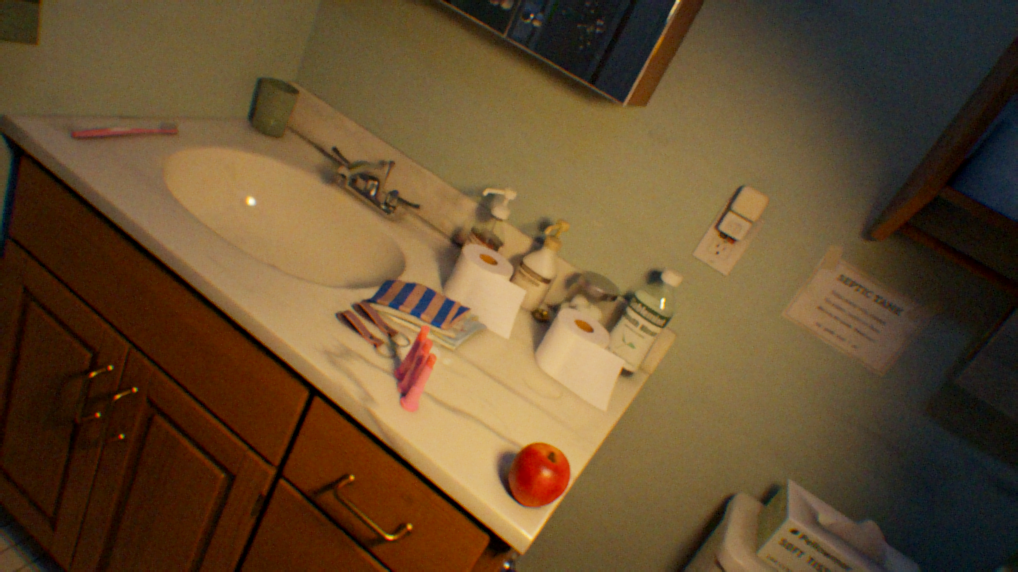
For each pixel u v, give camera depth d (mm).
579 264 1240
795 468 1148
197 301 888
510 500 759
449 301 1057
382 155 1349
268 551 928
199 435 940
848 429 1099
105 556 1122
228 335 876
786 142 1051
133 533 1061
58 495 1142
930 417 1044
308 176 1272
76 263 982
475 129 1274
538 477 730
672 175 1136
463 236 1307
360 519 793
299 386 841
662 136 1130
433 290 1072
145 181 985
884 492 1095
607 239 1207
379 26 1317
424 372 794
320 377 807
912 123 976
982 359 930
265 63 1334
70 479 1103
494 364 992
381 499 818
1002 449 1011
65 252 988
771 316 1114
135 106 1145
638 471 1274
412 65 1303
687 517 1251
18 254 1037
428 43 1279
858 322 1059
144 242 892
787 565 997
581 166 1200
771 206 1080
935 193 838
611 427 995
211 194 1212
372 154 1358
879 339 1051
